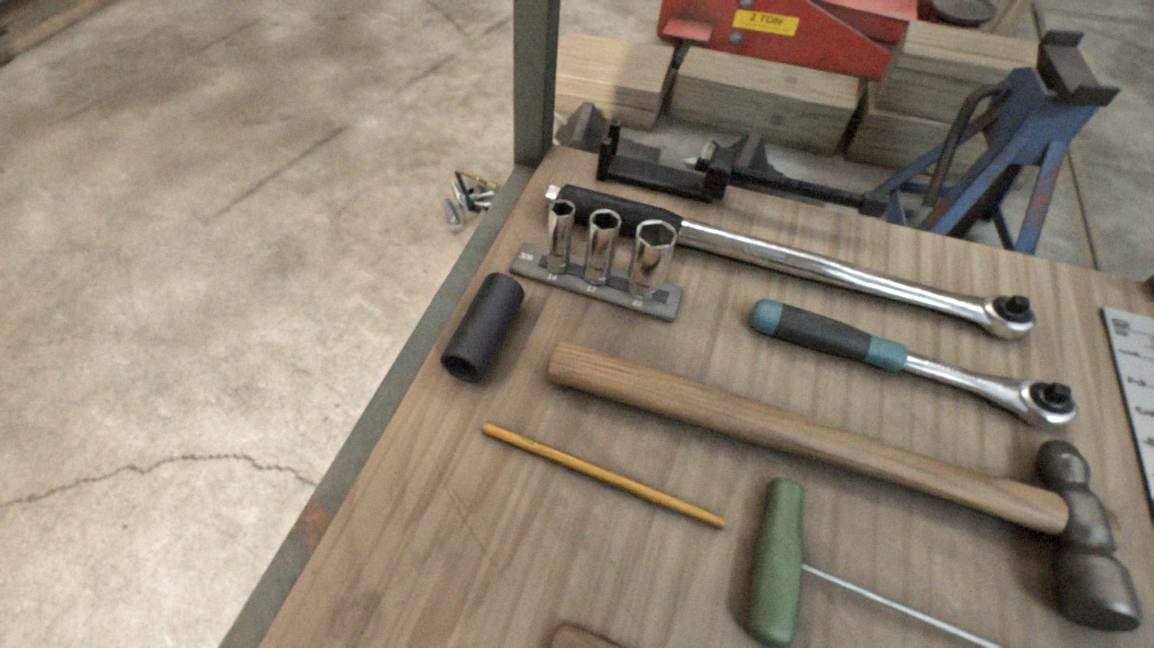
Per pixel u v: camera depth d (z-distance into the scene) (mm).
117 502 652
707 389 408
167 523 635
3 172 1028
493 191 942
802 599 346
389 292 822
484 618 347
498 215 578
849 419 415
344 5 1362
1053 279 483
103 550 620
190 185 984
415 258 859
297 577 379
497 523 381
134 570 606
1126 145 945
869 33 1016
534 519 381
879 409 419
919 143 891
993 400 410
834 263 476
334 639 344
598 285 487
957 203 718
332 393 726
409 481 401
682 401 404
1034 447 397
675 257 515
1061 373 431
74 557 617
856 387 430
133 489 660
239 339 783
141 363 765
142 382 747
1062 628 333
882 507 377
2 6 1201
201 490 656
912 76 840
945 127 862
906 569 354
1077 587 324
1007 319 441
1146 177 899
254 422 706
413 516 386
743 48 1096
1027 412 401
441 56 1203
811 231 528
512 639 340
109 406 728
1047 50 658
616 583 356
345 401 718
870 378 434
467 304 493
